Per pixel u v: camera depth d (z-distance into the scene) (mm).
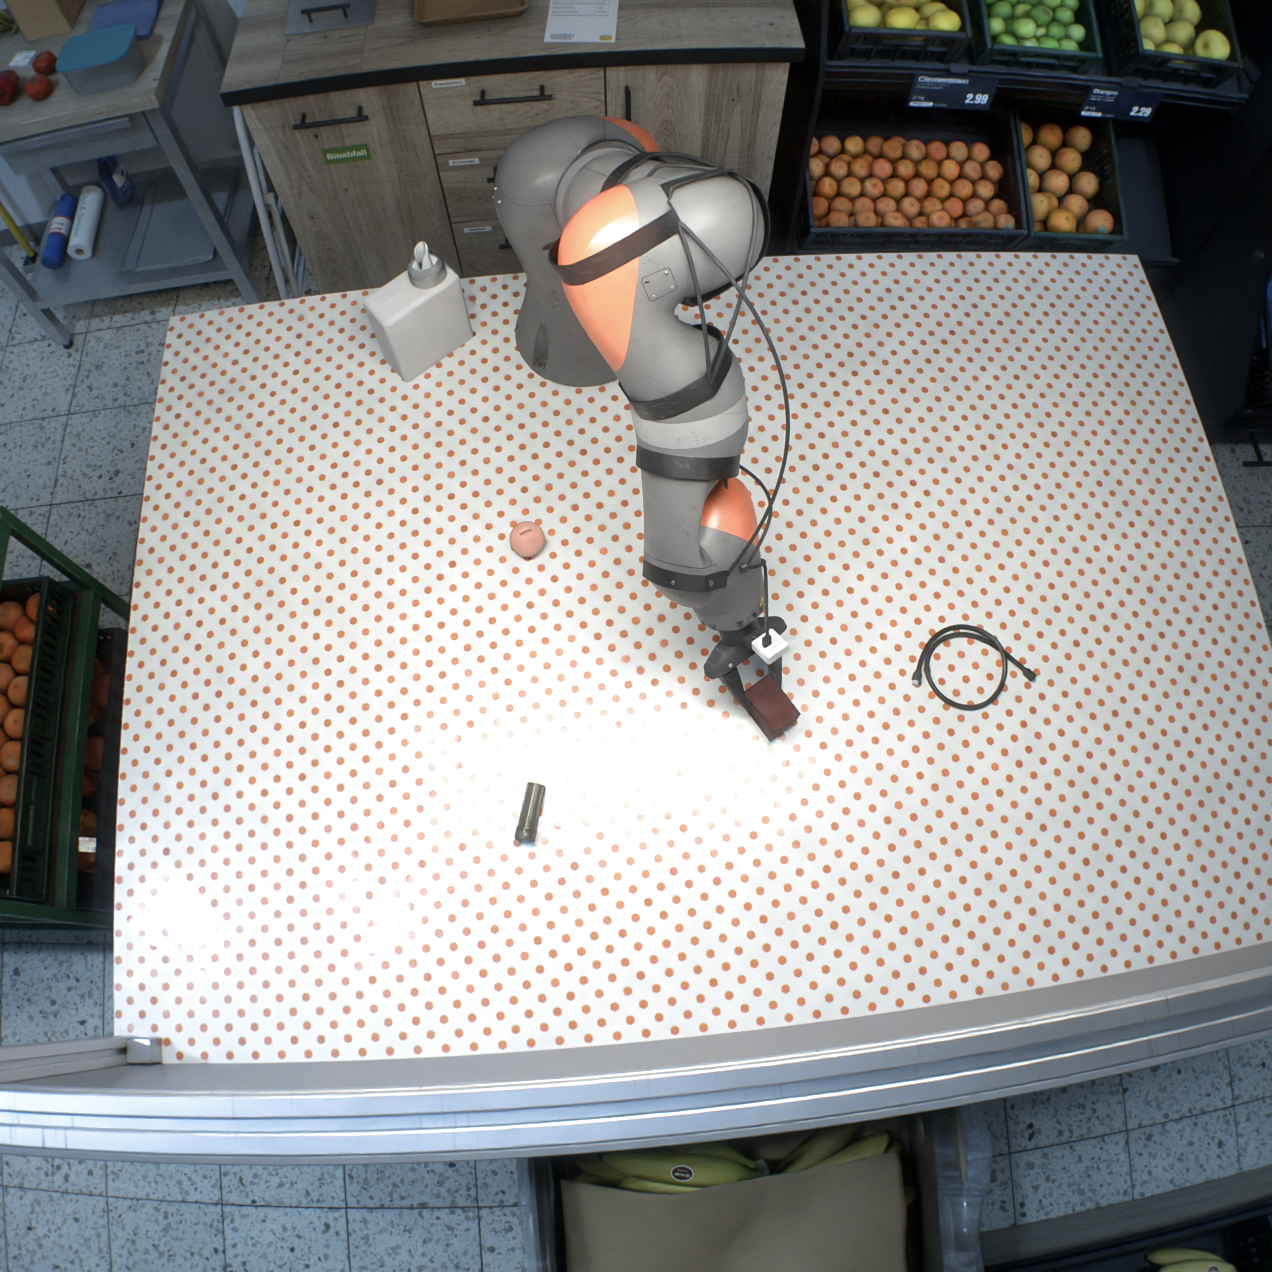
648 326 955
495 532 1494
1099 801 1364
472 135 1976
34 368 2577
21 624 1663
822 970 1286
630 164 1014
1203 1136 1931
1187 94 2021
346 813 1350
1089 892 1320
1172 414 1588
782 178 2342
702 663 1428
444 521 1500
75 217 2390
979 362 1612
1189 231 2416
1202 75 1953
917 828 1351
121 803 1347
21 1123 560
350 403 1571
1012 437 1563
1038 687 1421
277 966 1277
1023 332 1636
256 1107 564
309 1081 991
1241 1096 1959
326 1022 1254
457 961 1286
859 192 2357
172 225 2445
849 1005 1271
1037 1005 1050
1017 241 2368
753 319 1632
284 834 1338
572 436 1551
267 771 1368
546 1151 560
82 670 1694
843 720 1402
